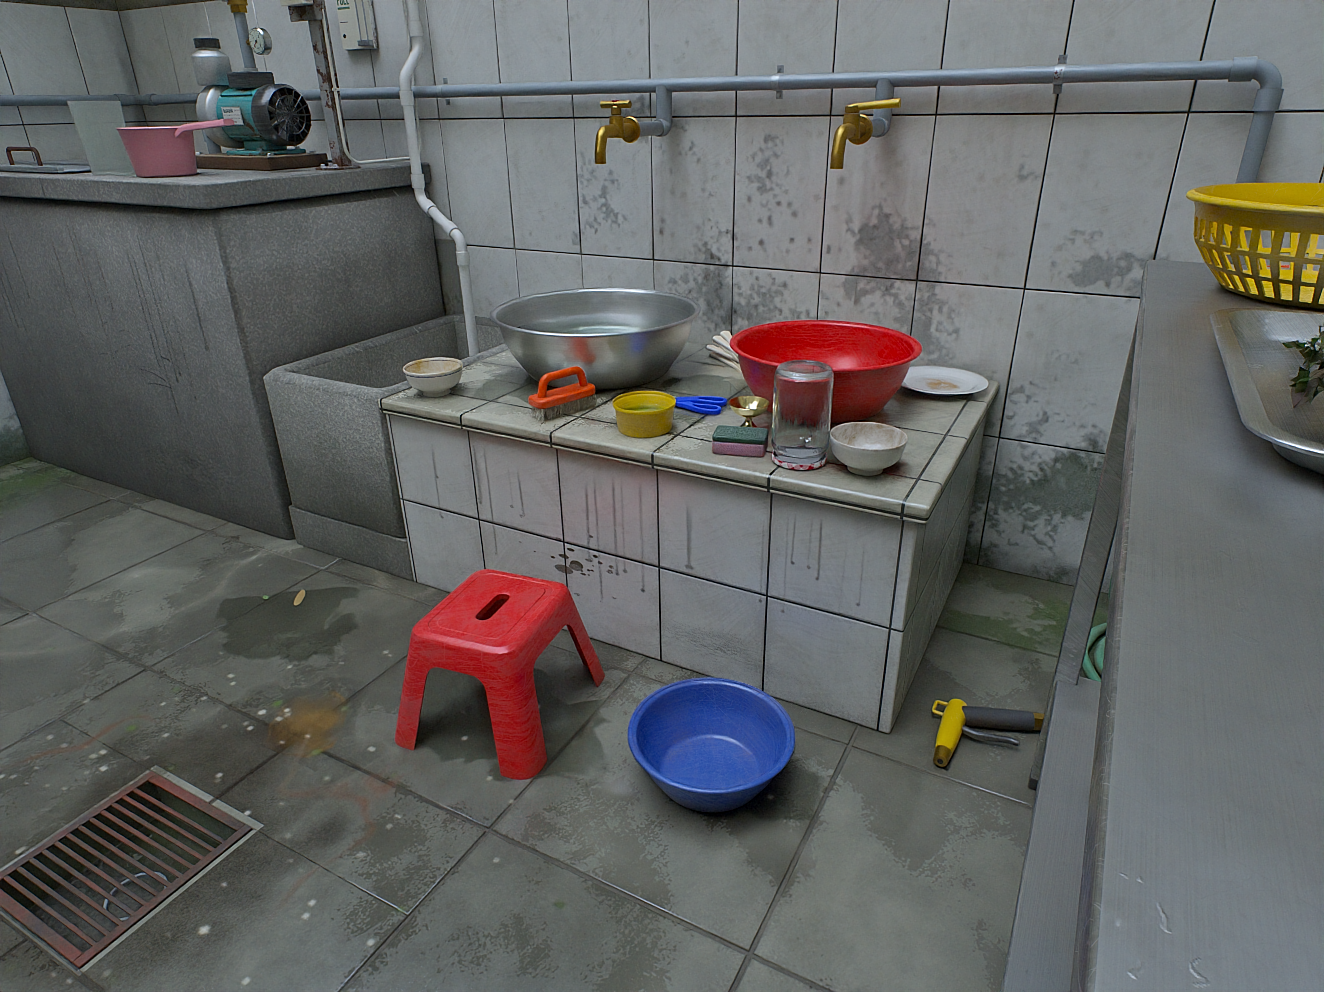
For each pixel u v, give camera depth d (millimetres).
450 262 2190
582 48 1786
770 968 973
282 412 1771
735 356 1715
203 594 1745
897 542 1188
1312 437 435
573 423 1446
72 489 2242
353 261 1952
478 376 1707
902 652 1274
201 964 988
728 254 1806
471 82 1951
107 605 1712
